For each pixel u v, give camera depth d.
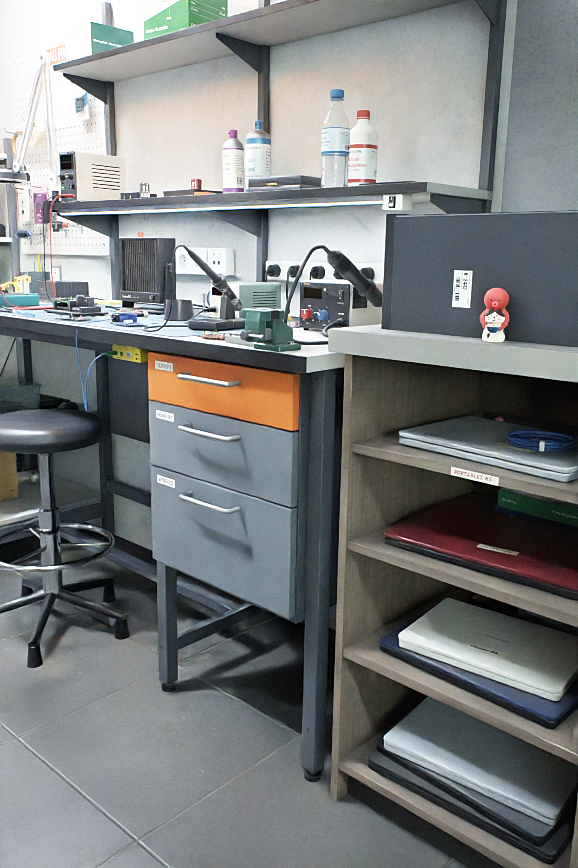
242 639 2.208
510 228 1.156
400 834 1.477
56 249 2.950
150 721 1.815
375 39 1.881
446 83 1.771
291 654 2.130
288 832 1.476
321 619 1.537
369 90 1.914
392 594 1.589
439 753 1.459
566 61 1.583
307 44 2.023
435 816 1.398
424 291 1.272
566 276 1.110
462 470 1.247
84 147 2.728
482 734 1.520
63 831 1.469
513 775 1.402
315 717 1.578
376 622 1.562
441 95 1.784
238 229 2.297
